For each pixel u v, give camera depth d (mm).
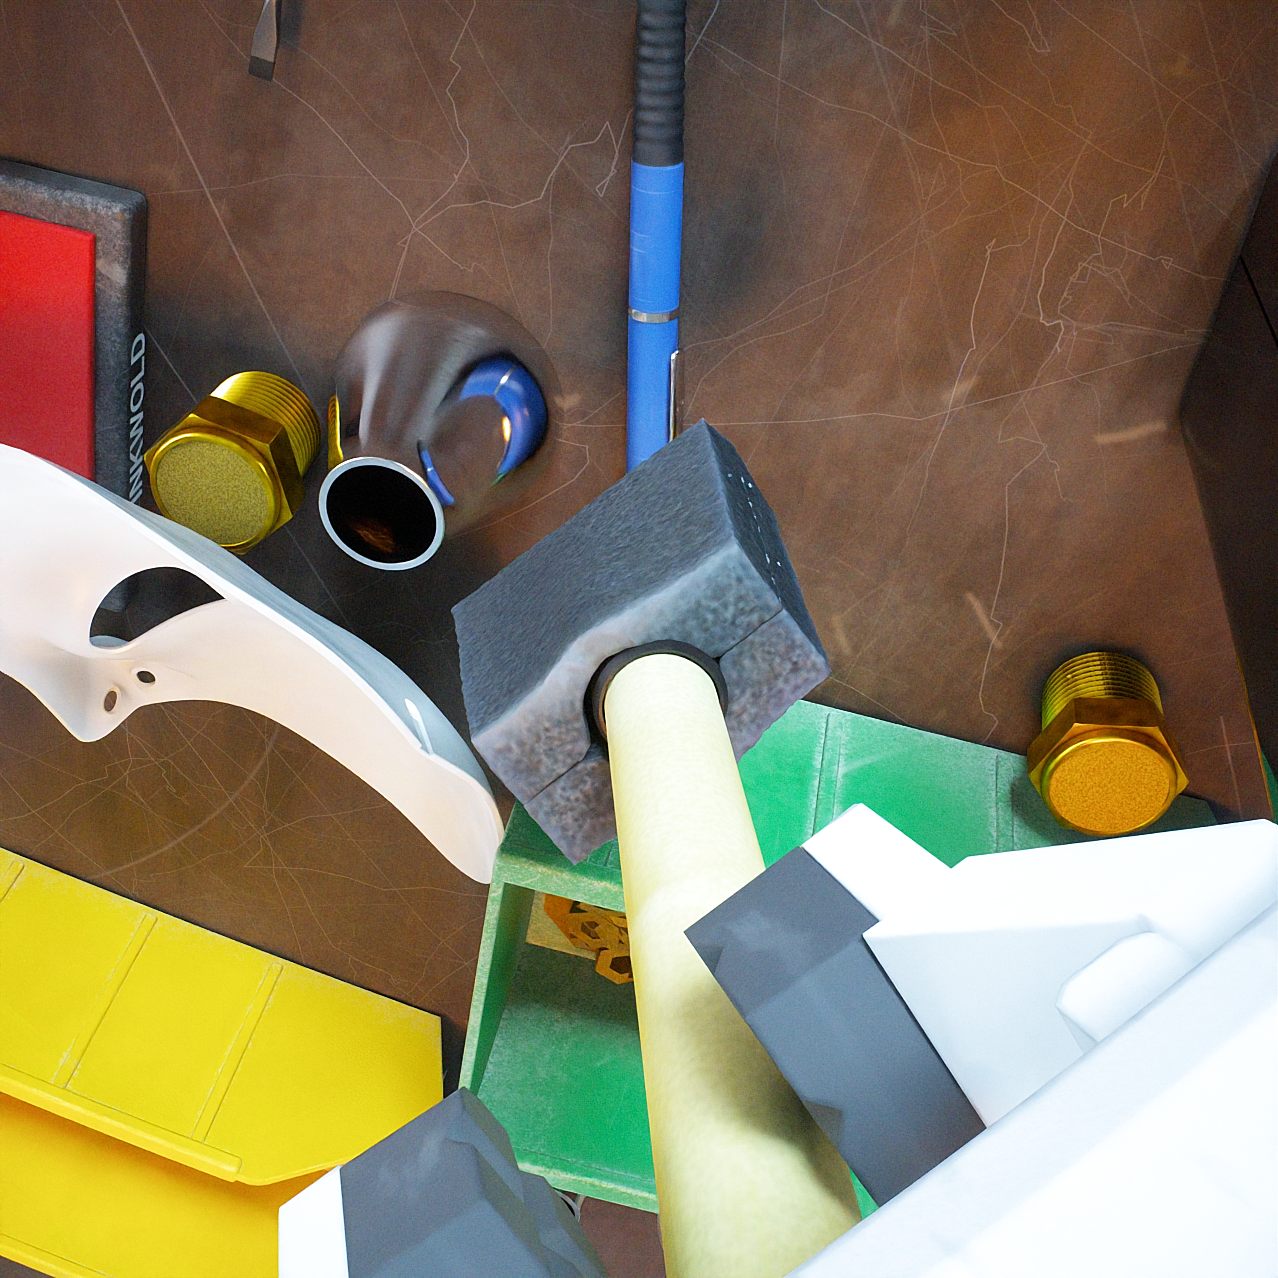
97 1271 452
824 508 321
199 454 302
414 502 329
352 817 404
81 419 324
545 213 293
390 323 300
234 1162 387
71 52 288
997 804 333
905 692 347
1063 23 253
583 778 179
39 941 420
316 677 361
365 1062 427
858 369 301
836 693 350
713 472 201
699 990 113
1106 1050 50
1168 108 259
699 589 175
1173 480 302
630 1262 518
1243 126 258
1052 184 271
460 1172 84
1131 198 270
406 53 277
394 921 427
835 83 267
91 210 296
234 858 423
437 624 359
